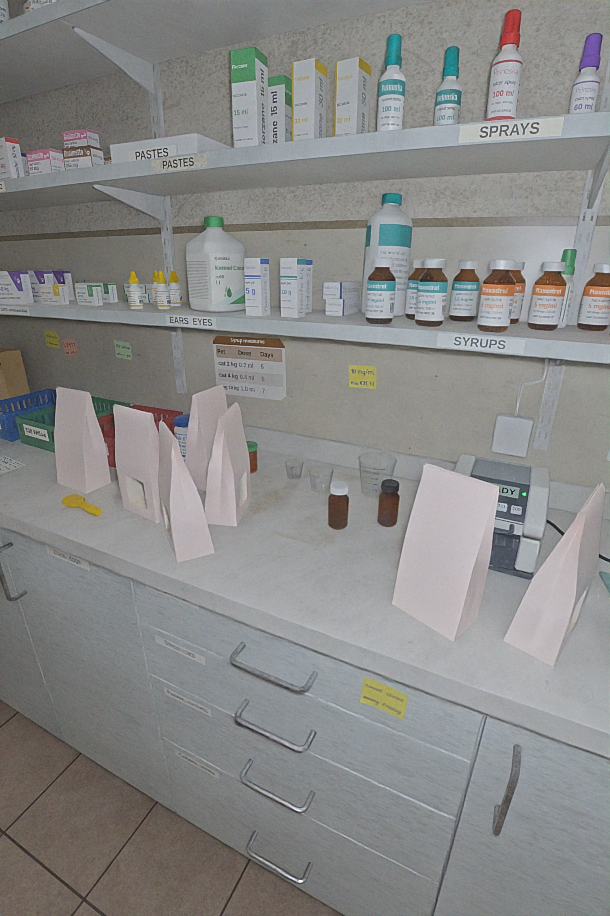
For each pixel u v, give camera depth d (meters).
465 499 0.555
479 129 0.553
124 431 0.816
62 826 1.138
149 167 0.773
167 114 0.990
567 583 0.506
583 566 0.507
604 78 0.663
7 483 0.984
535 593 0.533
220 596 0.659
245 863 1.076
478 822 0.630
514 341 0.620
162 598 0.773
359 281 0.935
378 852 0.761
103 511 0.878
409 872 0.744
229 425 0.786
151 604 0.794
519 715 0.502
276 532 0.817
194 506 0.710
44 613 0.997
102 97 1.045
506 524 0.676
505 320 0.656
